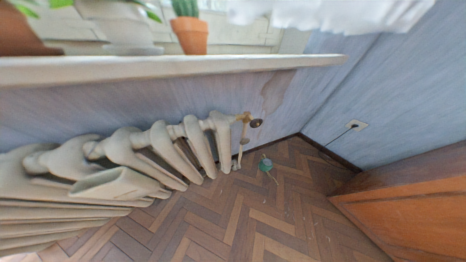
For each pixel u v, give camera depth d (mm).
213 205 637
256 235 531
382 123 611
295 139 1123
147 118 355
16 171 197
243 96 455
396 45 495
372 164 708
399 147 586
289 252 486
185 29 201
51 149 252
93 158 249
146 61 154
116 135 253
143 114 340
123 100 291
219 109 454
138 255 480
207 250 491
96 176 235
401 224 383
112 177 259
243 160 905
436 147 492
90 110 278
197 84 340
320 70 534
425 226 336
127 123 341
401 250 407
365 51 569
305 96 660
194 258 472
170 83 306
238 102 469
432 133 489
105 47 176
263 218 586
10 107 220
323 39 407
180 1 183
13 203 226
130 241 516
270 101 555
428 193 311
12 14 138
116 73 150
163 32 299
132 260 468
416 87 486
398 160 604
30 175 215
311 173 805
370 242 510
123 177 231
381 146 645
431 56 436
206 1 1299
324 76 586
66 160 208
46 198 232
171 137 298
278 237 525
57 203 283
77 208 325
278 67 255
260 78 422
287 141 1101
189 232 541
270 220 579
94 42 275
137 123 354
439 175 302
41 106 237
